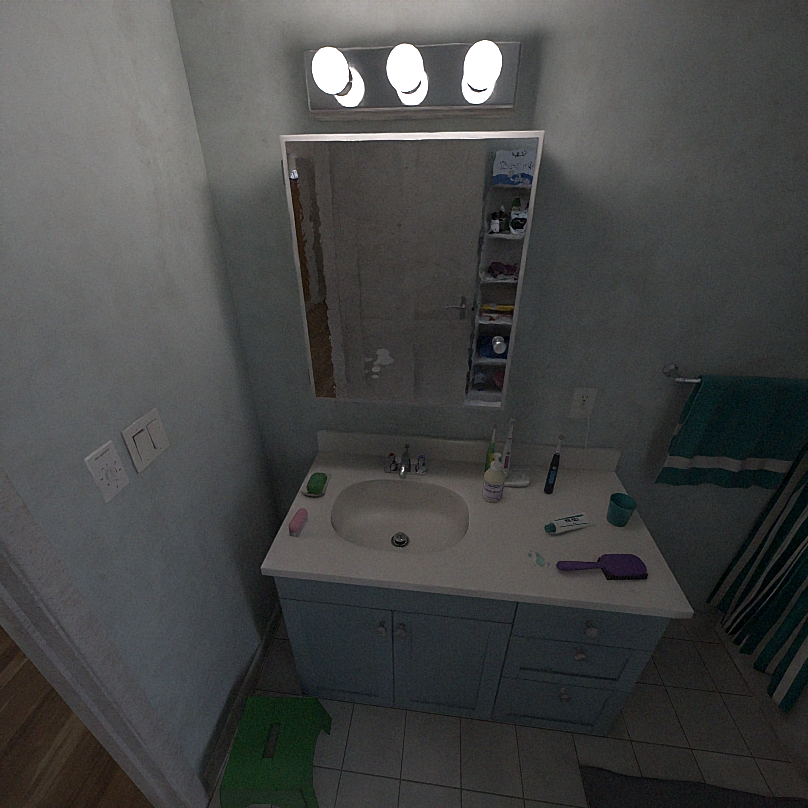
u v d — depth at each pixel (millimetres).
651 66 879
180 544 1070
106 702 862
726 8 822
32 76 632
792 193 961
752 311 1101
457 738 1400
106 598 835
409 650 1207
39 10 637
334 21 905
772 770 1321
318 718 1317
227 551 1318
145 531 937
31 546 658
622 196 1005
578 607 976
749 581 1485
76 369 737
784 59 849
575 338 1197
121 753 974
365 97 875
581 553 1086
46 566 686
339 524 1296
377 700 1385
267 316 1280
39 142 649
